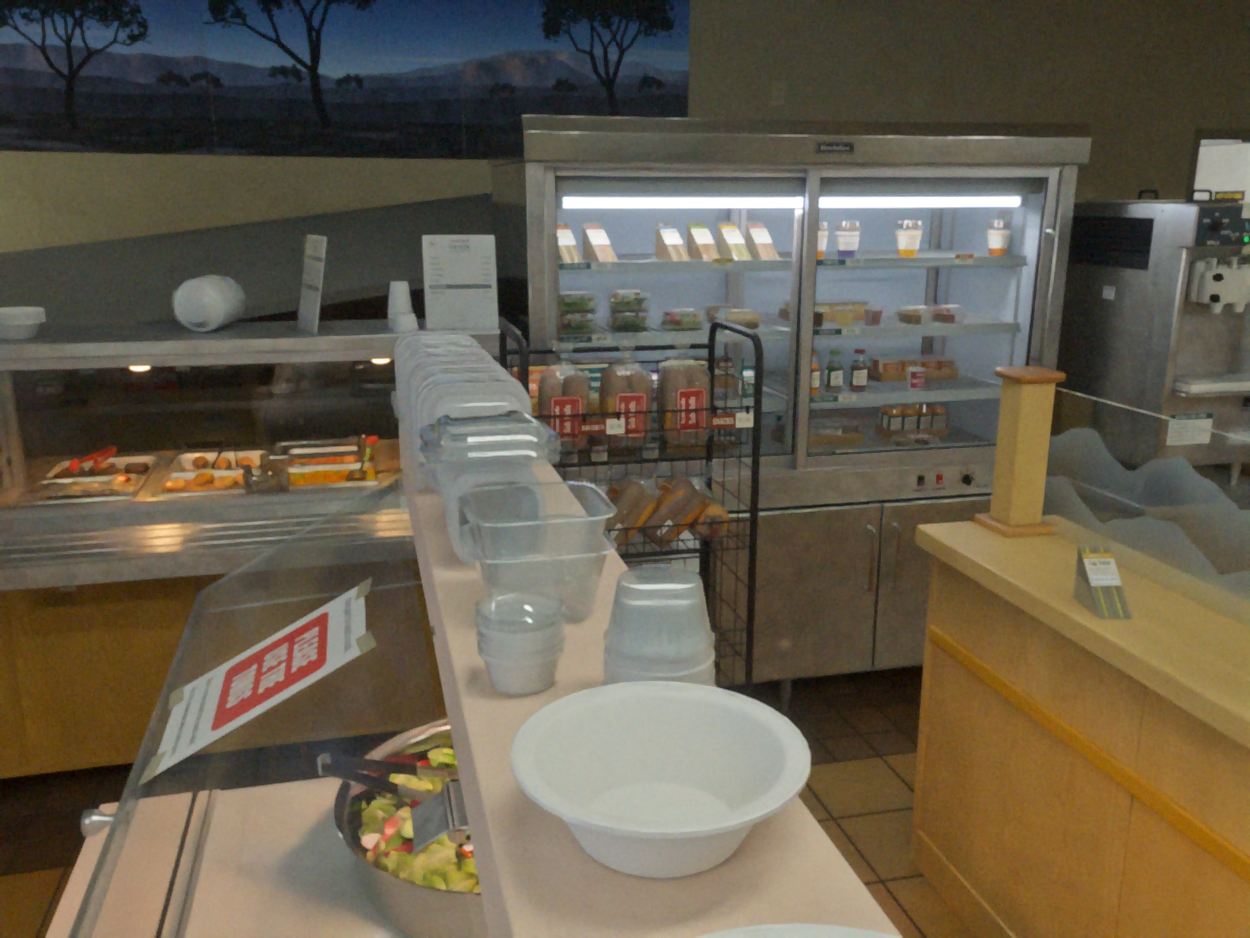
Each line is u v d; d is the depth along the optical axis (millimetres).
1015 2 5917
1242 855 1890
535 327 3291
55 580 2827
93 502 3221
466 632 858
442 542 1078
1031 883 2522
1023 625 2486
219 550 2909
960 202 3651
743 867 561
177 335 3137
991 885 2688
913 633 3861
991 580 2527
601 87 5493
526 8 5317
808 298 3499
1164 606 2302
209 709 1162
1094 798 2281
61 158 4995
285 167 5229
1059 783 2394
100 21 4902
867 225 4267
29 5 4824
